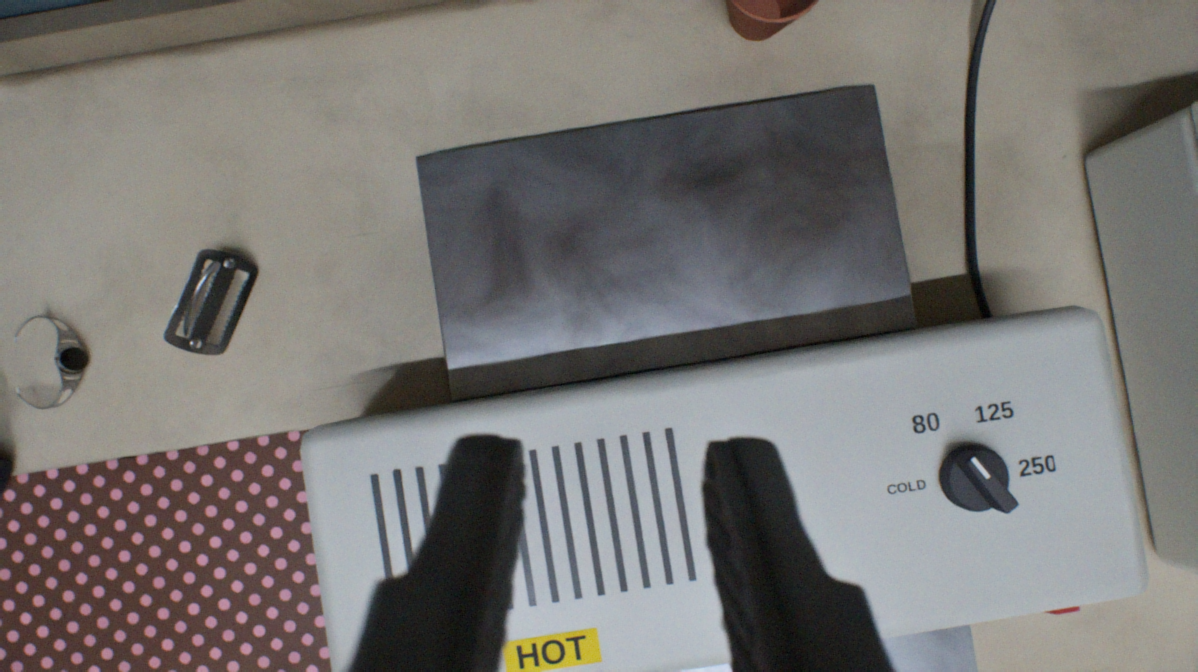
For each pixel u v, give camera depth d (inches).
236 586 18.97
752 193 18.09
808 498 14.78
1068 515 14.74
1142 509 18.97
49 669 18.91
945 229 19.29
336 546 14.80
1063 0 19.52
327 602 14.83
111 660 18.91
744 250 18.03
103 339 19.30
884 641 17.56
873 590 14.70
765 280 18.00
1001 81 19.44
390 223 19.38
